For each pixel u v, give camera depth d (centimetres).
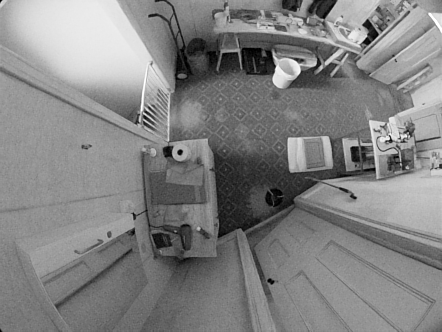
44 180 30.4
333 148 193.6
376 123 112.9
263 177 191.6
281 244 146.8
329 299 54.8
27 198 21.6
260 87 198.1
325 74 200.4
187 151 101.1
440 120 81.3
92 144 59.6
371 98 199.1
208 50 198.6
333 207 110.8
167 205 107.8
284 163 192.5
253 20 121.1
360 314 31.7
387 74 170.3
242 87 198.0
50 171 33.7
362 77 201.6
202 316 64.2
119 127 83.5
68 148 43.7
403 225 41.6
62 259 22.5
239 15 120.9
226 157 192.9
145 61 123.5
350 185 129.2
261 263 142.7
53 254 19.9
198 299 82.7
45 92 27.1
